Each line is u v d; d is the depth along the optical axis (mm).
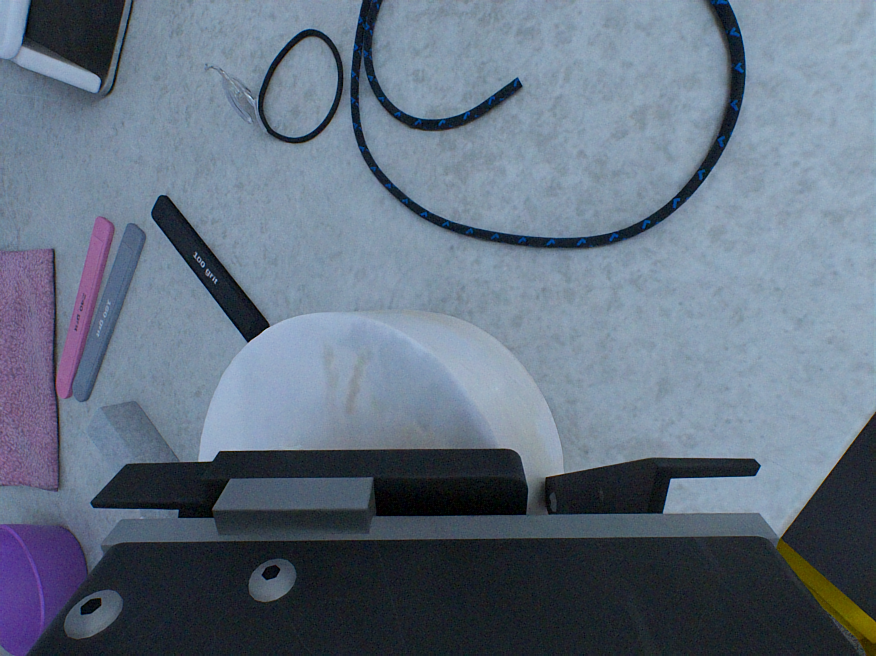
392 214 242
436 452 80
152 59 314
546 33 205
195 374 312
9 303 394
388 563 65
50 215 376
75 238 363
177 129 308
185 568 65
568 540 69
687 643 55
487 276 222
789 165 171
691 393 188
